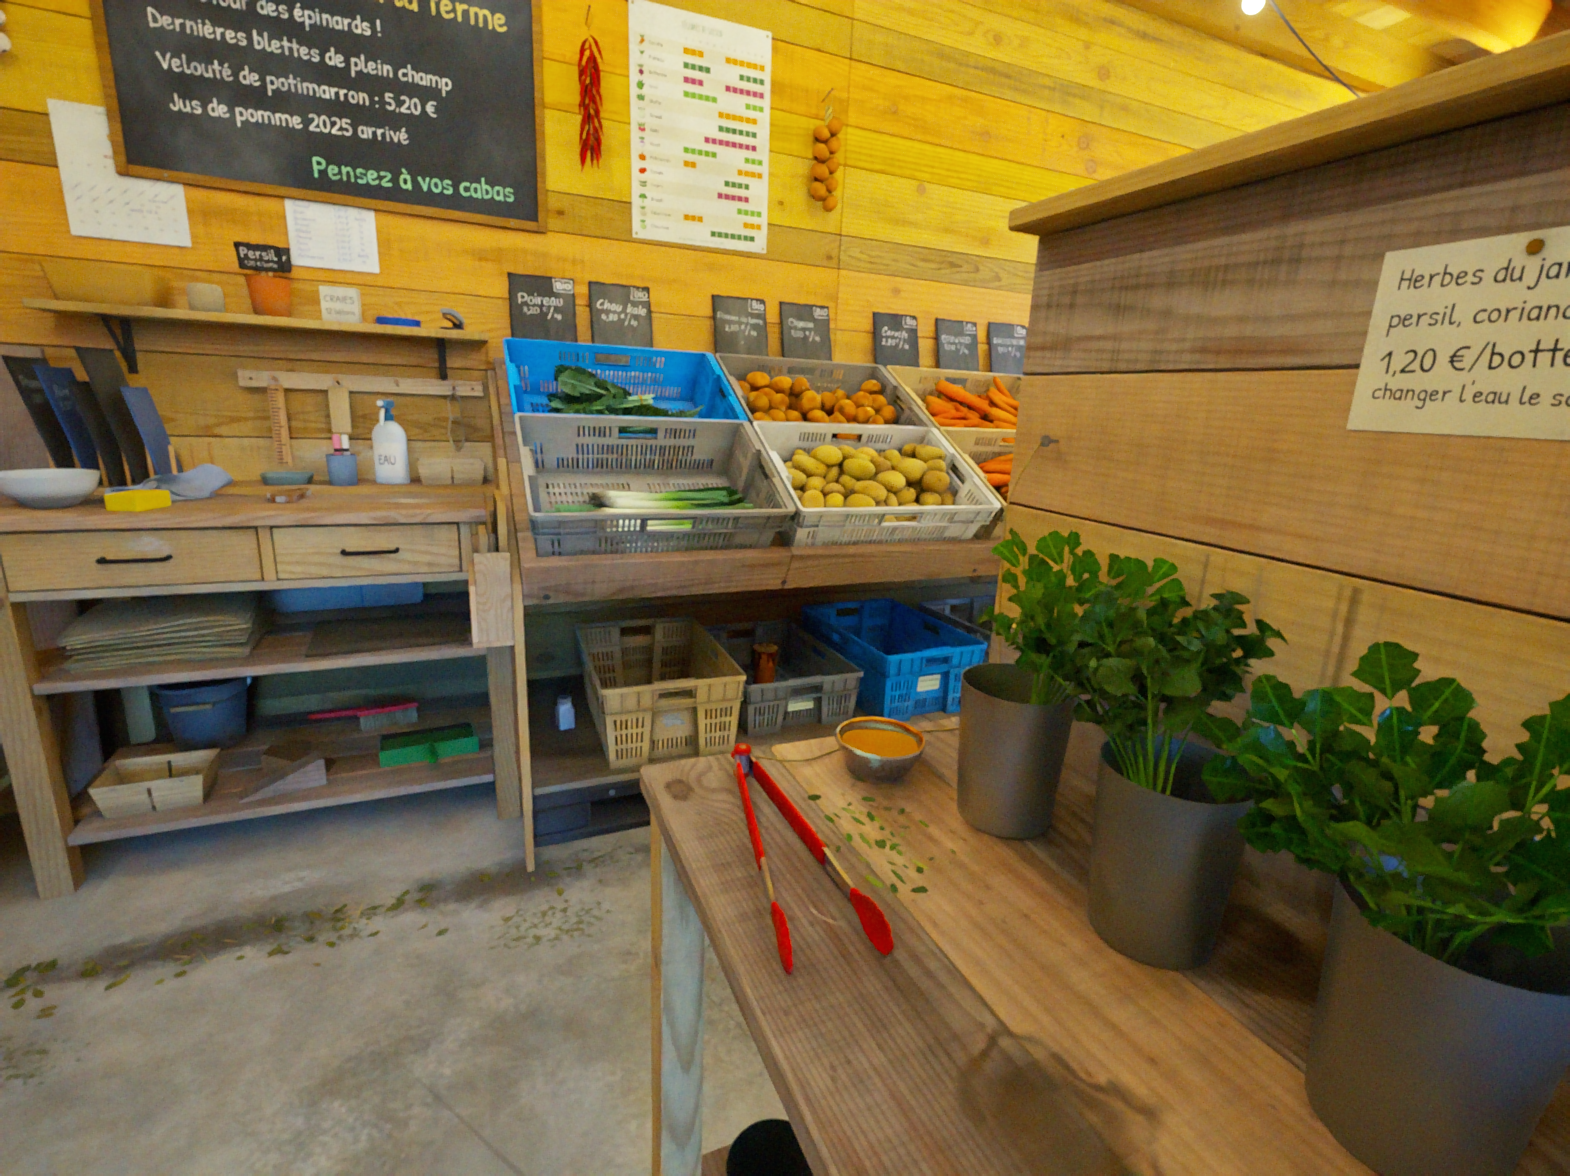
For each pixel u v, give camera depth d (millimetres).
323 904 1648
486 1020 1366
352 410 2155
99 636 1606
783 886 538
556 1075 1262
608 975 1485
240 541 1607
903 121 2616
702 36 2287
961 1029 421
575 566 1607
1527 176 401
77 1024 1317
